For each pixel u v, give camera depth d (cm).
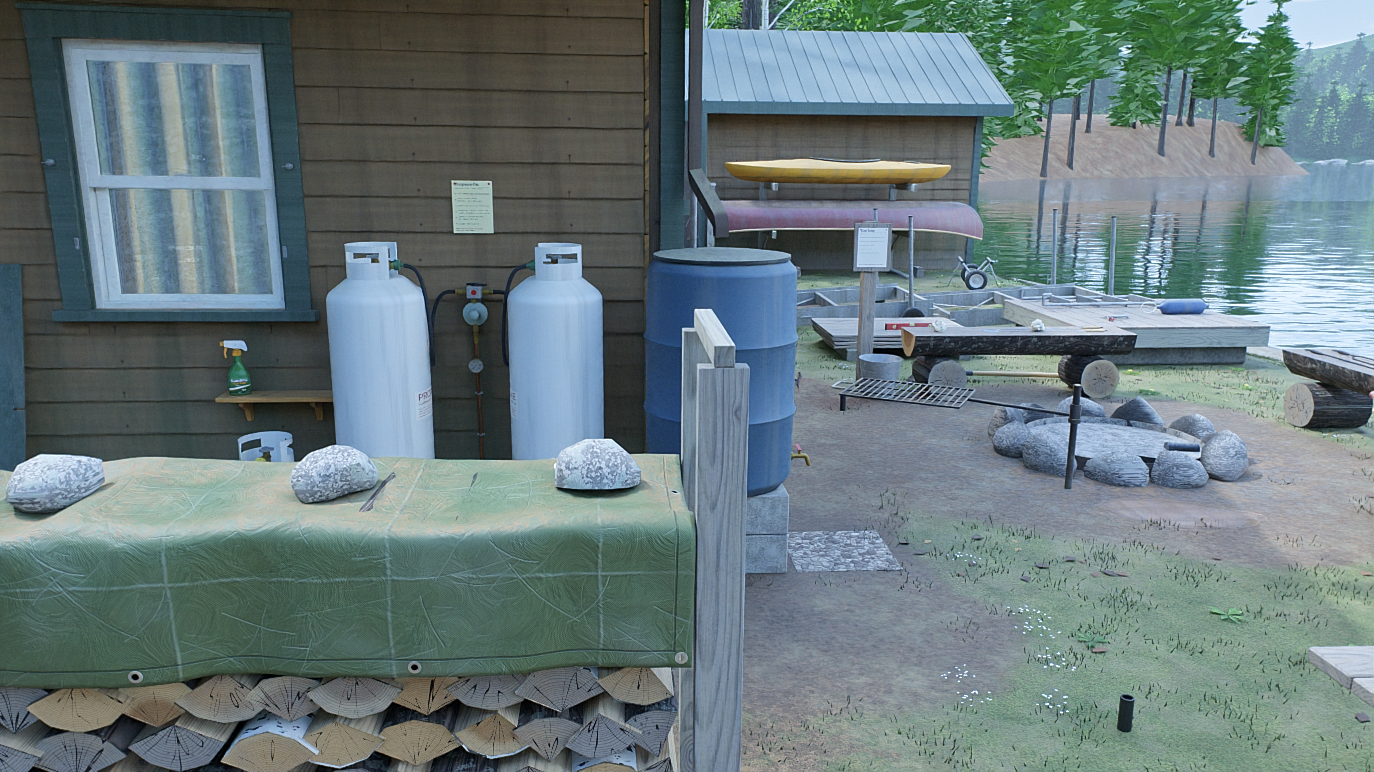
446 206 413.9
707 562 185.2
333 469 191.3
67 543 174.7
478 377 424.3
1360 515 466.0
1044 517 457.5
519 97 406.7
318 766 197.0
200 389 422.5
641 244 423.4
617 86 408.0
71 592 174.7
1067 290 1075.3
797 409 645.6
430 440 402.7
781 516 387.9
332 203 410.3
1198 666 326.2
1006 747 280.0
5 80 391.4
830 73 1428.9
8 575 173.7
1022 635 345.0
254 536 176.6
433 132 407.2
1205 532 442.0
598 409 400.3
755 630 345.9
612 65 406.6
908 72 1446.6
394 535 178.2
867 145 1404.9
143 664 179.2
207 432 426.4
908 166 1315.8
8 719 184.5
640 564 183.5
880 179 1313.7
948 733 286.2
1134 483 500.6
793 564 401.6
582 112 409.4
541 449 392.5
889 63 1465.9
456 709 200.1
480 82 403.7
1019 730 288.3
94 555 174.5
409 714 193.2
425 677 189.6
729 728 193.2
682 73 407.4
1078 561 408.5
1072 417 488.3
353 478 194.1
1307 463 543.7
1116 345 681.0
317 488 190.6
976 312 952.7
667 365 373.5
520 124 408.2
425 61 400.9
